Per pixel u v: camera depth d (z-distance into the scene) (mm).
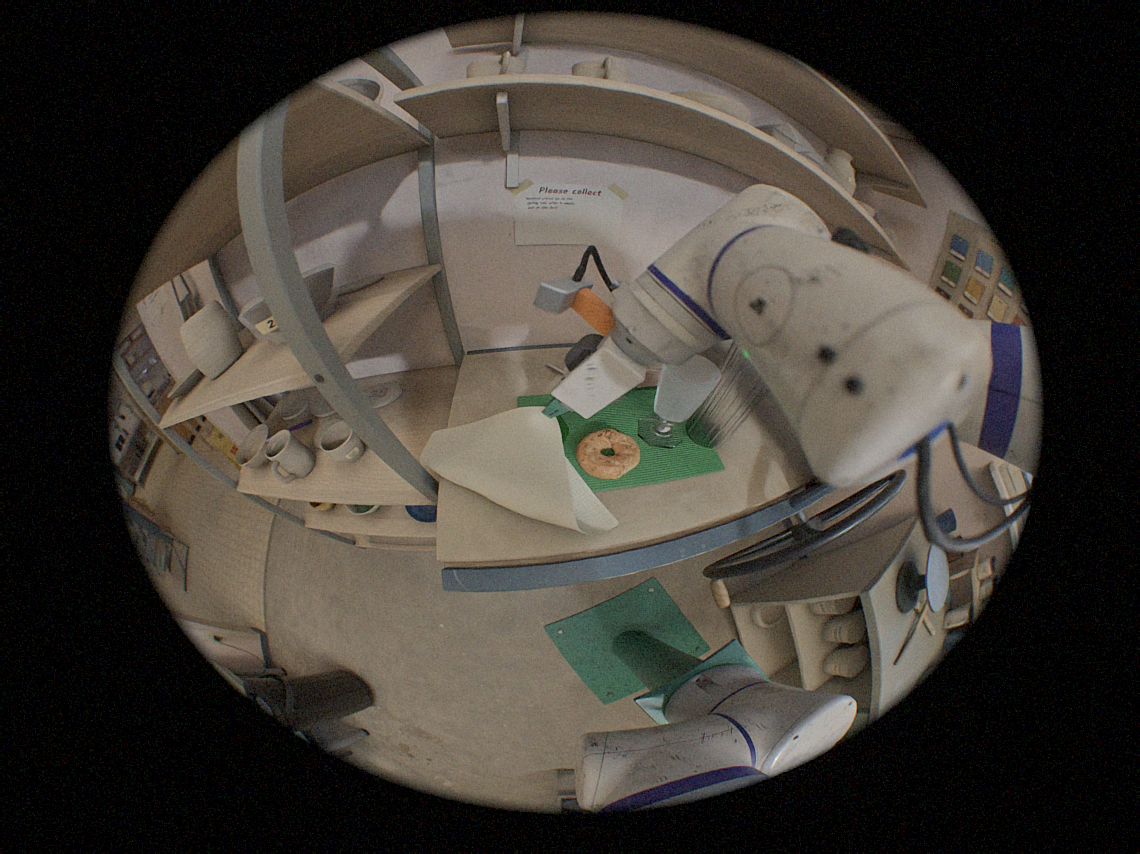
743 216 110
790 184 221
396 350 556
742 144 143
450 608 728
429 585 789
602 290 542
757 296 86
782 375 80
